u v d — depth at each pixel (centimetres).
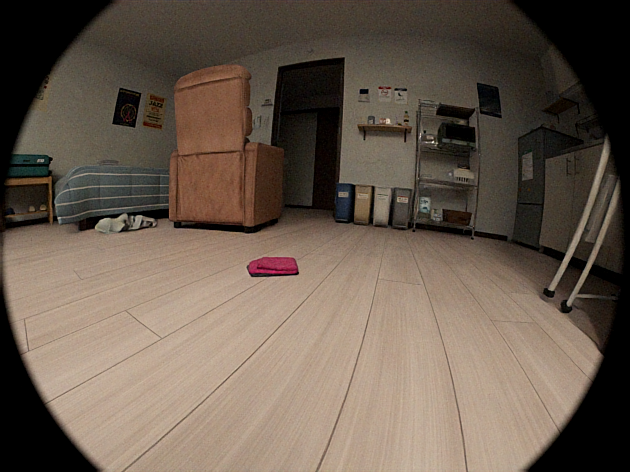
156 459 10.6
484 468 9.9
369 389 24.2
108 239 89.2
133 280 48.4
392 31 177.0
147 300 40.1
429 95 187.1
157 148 283.5
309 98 406.1
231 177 120.8
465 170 167.4
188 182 124.2
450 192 200.1
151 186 159.9
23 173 86.0
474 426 15.3
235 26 177.6
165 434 13.8
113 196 125.8
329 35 203.3
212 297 46.7
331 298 51.5
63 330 21.5
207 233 122.5
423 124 196.8
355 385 25.0
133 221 123.5
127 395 16.6
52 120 116.0
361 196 203.8
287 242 111.3
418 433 16.5
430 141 169.7
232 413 19.0
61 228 108.4
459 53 160.0
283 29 192.5
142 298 40.5
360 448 15.6
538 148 117.9
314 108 406.9
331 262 81.2
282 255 86.6
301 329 38.0
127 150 233.8
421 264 84.0
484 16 103.8
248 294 50.4
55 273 39.6
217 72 96.8
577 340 22.9
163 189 172.8
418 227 217.3
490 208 186.2
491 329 35.2
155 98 250.2
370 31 185.2
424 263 85.6
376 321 41.5
